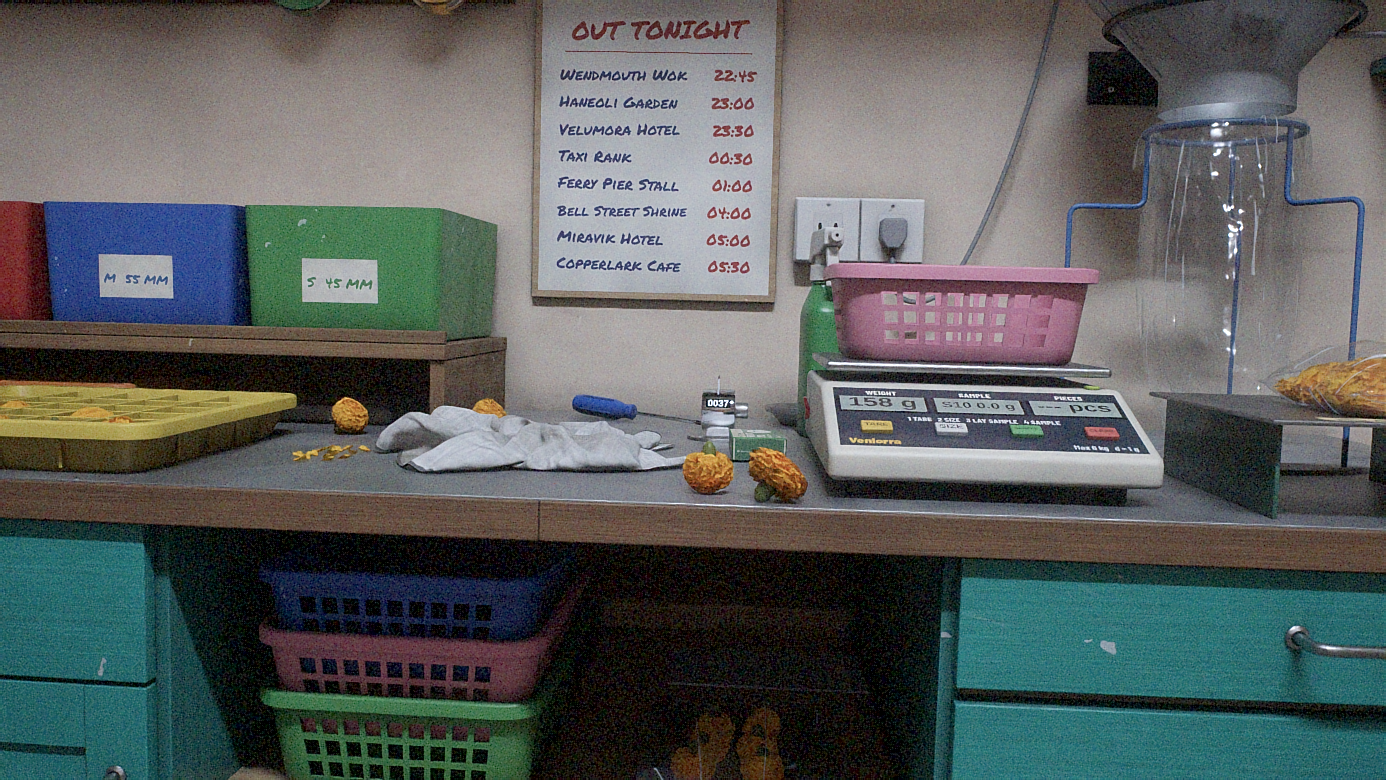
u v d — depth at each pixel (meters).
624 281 1.545
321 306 1.292
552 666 1.098
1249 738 0.861
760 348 1.553
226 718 1.046
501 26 1.546
